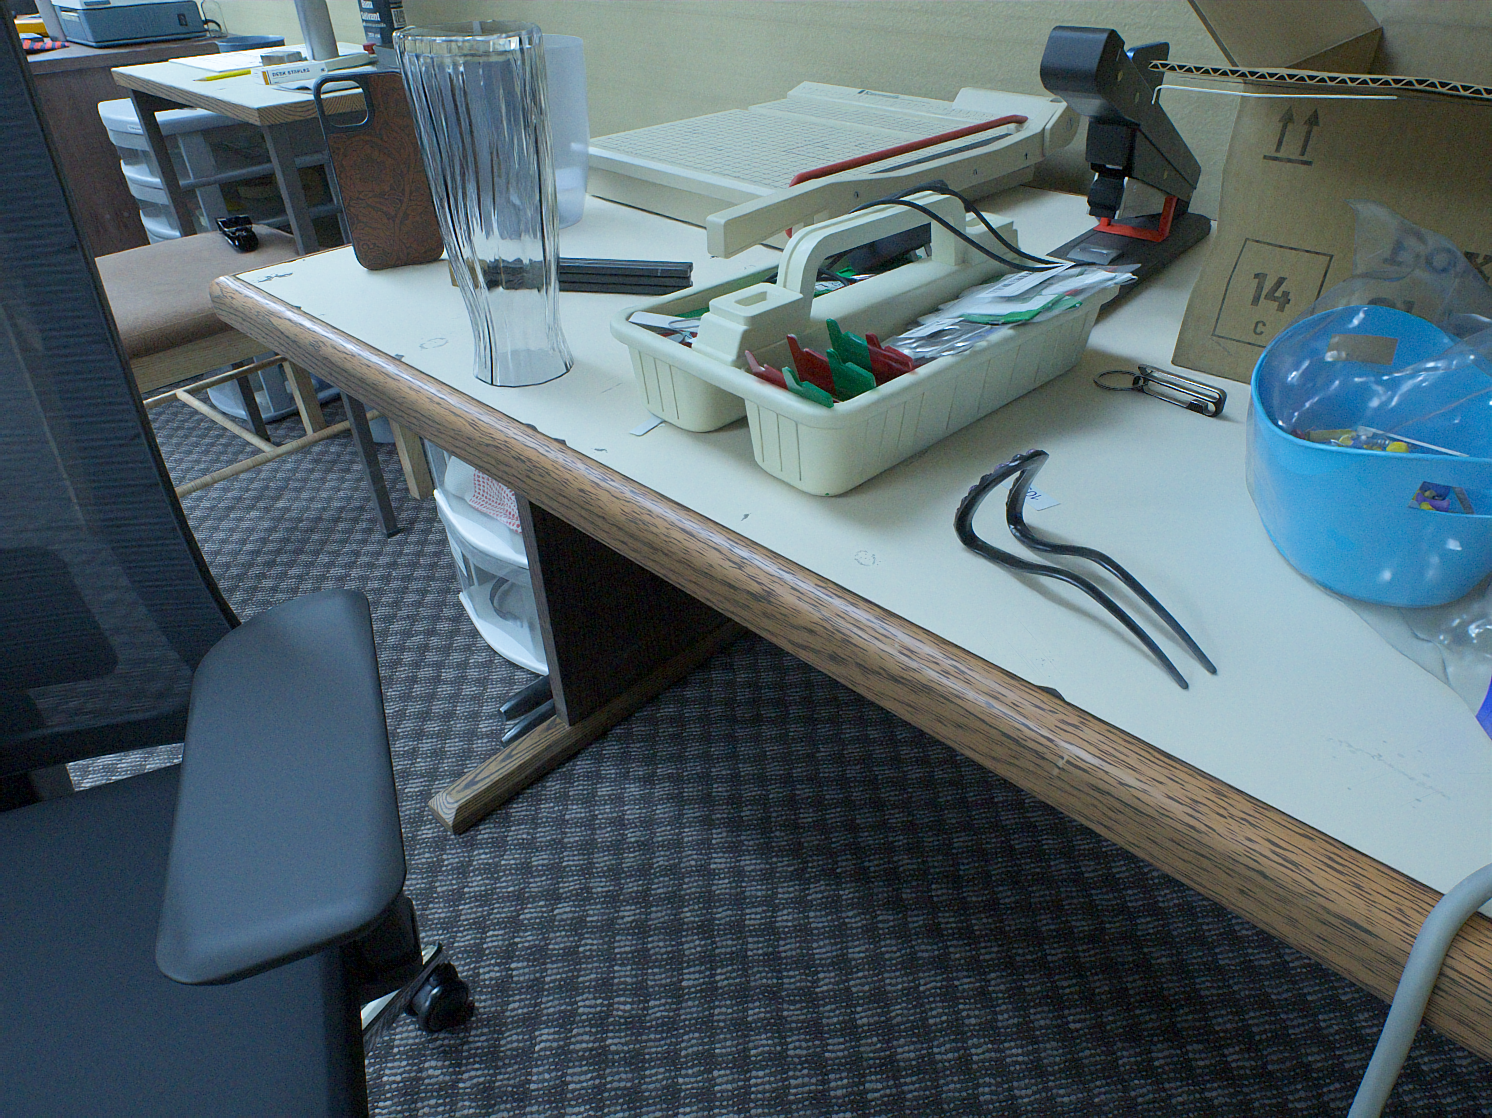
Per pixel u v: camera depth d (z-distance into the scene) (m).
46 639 0.591
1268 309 0.574
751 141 0.965
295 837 0.378
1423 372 0.475
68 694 0.626
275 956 0.332
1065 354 0.597
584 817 1.250
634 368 0.562
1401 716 0.362
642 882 1.167
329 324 0.711
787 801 1.267
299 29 2.054
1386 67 0.731
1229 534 0.465
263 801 0.397
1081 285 0.550
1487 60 0.691
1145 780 0.344
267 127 1.378
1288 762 0.344
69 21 2.098
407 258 0.815
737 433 0.559
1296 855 0.315
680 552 0.482
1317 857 0.312
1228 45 0.534
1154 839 0.346
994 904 1.134
